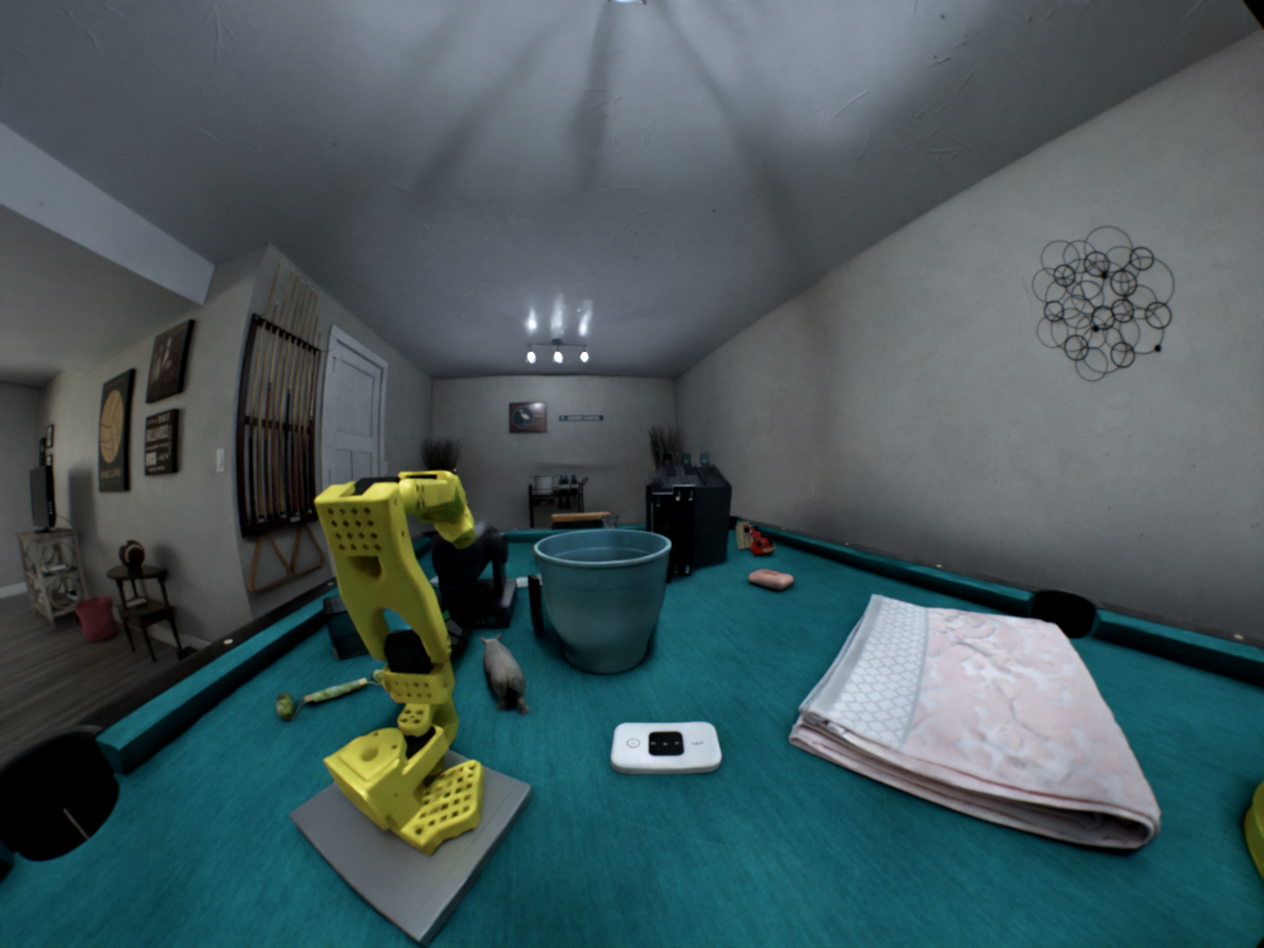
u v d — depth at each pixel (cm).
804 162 77.1
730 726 25.3
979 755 8.4
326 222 90.3
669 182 104.0
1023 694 9.8
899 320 114.4
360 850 8.7
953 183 51.2
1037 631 14.9
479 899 8.4
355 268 133.8
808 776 16.7
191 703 11.6
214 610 84.6
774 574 62.0
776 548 92.2
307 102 31.1
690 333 284.0
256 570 100.1
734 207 115.5
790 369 212.6
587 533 50.1
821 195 93.0
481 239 138.4
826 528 186.5
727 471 318.5
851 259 133.7
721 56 40.1
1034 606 21.3
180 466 78.4
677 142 80.5
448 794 14.9
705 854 12.0
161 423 70.2
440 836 11.5
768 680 31.7
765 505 256.7
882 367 132.6
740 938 5.5
